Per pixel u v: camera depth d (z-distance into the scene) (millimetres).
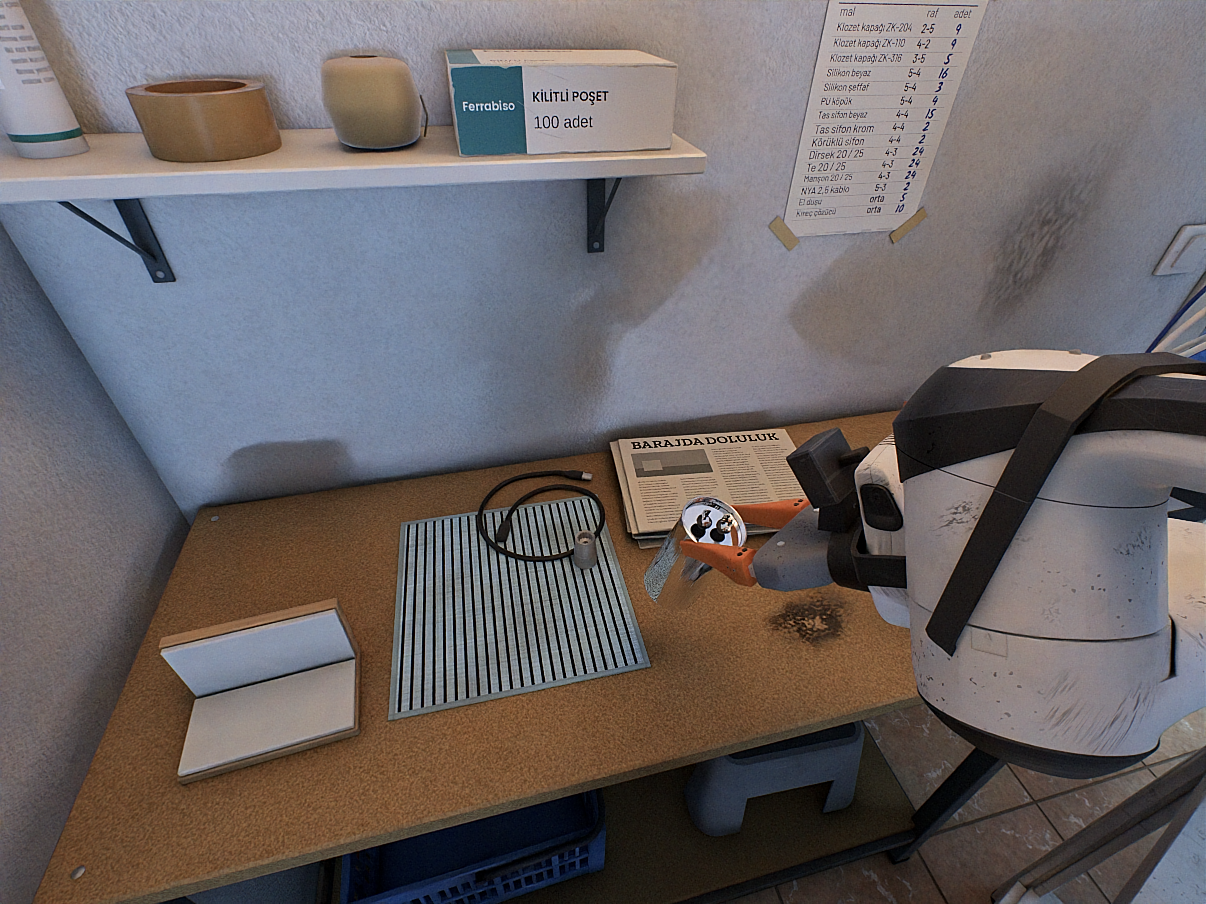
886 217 827
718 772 1060
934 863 1260
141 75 544
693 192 739
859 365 994
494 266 736
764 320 888
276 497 871
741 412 994
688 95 668
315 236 664
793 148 736
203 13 528
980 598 237
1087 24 729
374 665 649
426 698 619
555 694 627
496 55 536
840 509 399
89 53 526
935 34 691
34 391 600
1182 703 229
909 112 742
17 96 456
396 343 767
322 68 495
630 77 511
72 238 609
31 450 585
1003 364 240
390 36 571
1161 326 1123
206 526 807
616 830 1148
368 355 768
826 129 729
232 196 621
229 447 801
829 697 631
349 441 842
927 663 264
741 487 842
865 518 362
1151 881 581
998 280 952
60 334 649
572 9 593
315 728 575
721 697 629
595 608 712
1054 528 220
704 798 1112
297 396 779
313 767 564
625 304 814
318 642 606
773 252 820
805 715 615
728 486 843
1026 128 797
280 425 800
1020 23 709
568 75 498
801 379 981
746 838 1142
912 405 264
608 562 769
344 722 580
